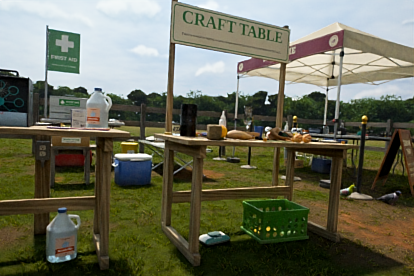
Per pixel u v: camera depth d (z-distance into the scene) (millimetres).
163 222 2144
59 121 4502
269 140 1995
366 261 1844
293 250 1913
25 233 1979
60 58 5129
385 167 4296
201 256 1744
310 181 4660
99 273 1519
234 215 2593
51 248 1590
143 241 1958
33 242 1846
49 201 1747
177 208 2766
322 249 1993
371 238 2257
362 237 2267
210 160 6695
